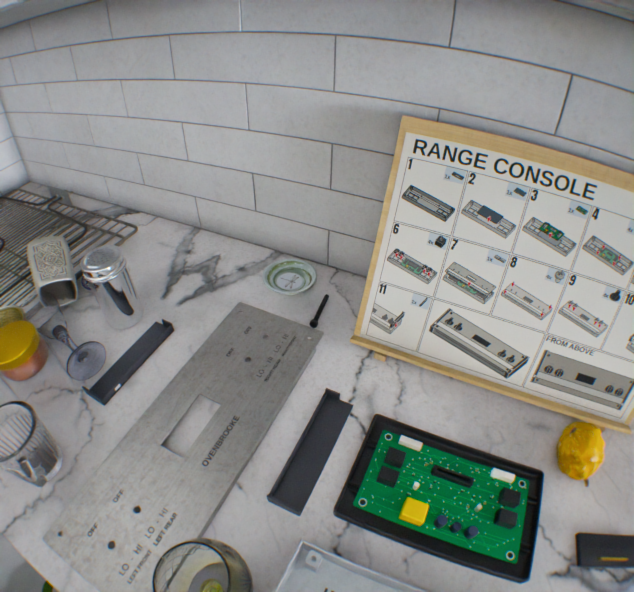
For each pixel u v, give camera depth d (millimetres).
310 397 513
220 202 747
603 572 317
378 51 450
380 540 373
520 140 441
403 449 442
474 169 446
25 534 346
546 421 475
